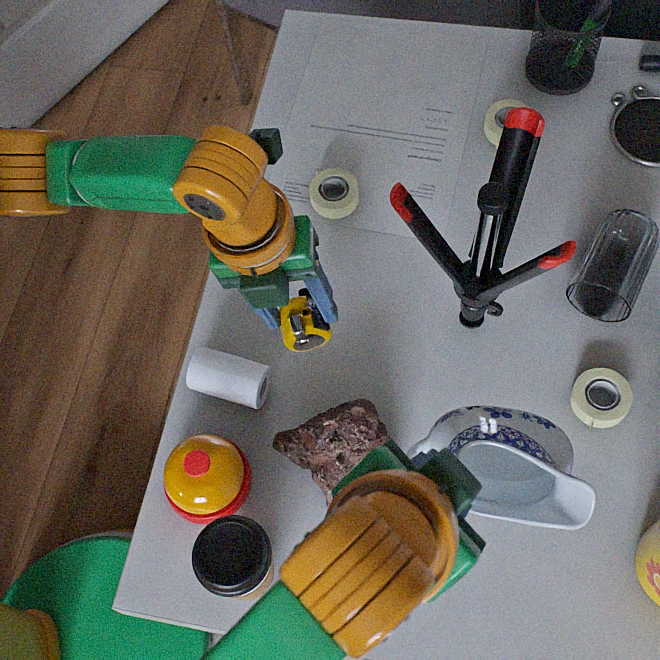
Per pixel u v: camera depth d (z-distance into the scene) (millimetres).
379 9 1519
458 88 1039
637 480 813
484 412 653
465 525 495
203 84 2041
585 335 883
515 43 1064
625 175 965
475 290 817
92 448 1655
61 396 1709
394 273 933
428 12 1482
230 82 2037
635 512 800
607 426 835
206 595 798
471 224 953
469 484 479
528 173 743
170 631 1318
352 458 796
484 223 718
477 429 637
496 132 982
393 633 770
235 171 582
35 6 1847
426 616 774
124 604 800
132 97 2041
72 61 2010
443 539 441
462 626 768
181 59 2082
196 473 789
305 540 374
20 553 1575
